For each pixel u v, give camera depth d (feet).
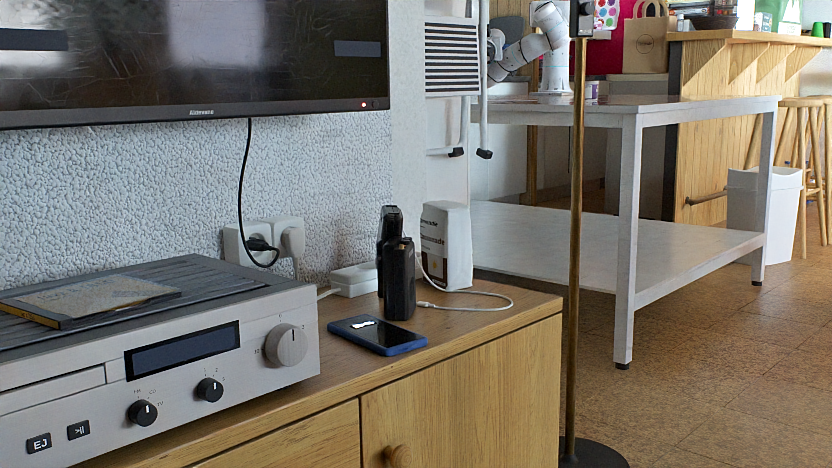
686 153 13.676
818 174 12.694
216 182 3.980
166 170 3.763
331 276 4.264
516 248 9.669
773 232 11.614
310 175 4.435
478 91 6.634
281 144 4.255
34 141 3.292
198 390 2.588
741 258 11.835
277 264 4.342
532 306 3.995
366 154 4.741
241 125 4.048
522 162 17.107
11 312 2.608
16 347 2.434
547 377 4.155
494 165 16.360
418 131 5.061
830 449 5.943
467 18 6.468
